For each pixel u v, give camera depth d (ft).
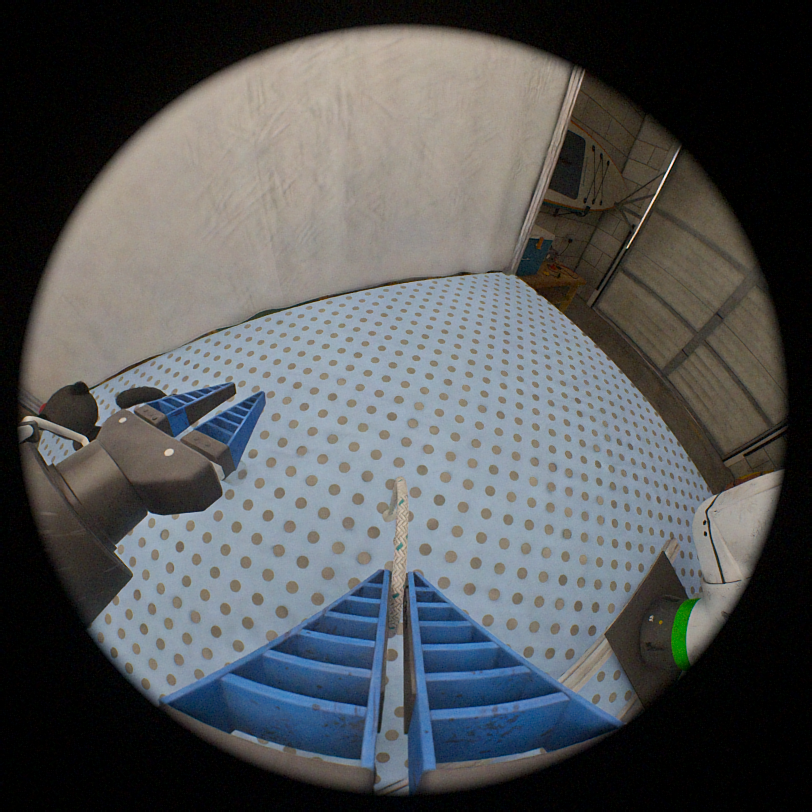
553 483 1.552
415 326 2.295
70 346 1.202
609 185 4.804
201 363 1.845
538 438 1.744
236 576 1.068
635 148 4.127
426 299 2.577
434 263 2.742
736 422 4.460
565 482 1.561
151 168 0.818
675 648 0.626
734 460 4.559
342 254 2.157
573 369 2.230
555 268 6.549
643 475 1.628
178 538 1.105
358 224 1.988
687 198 3.677
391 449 1.600
